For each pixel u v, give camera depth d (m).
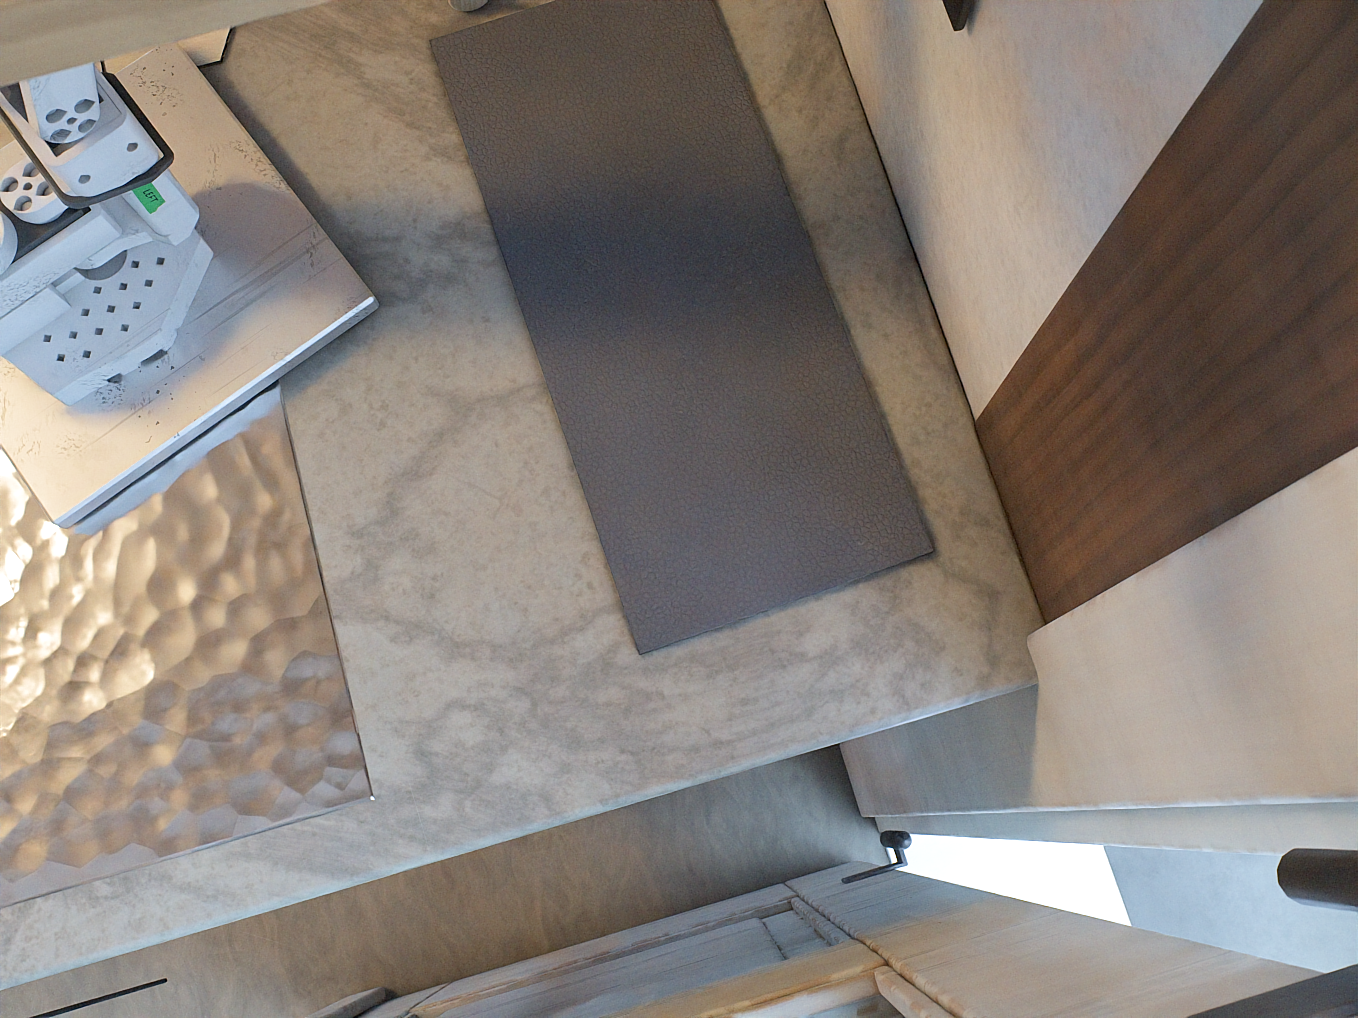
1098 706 0.474
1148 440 0.393
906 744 0.898
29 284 0.519
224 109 0.590
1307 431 0.305
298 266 0.572
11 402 0.559
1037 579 0.539
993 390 0.532
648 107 0.599
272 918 1.252
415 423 0.569
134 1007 1.235
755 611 0.544
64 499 0.549
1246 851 0.411
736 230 0.584
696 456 0.560
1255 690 0.345
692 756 0.534
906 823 1.076
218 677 0.544
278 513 0.561
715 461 0.559
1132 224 0.364
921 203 0.557
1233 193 0.307
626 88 0.601
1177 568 0.372
